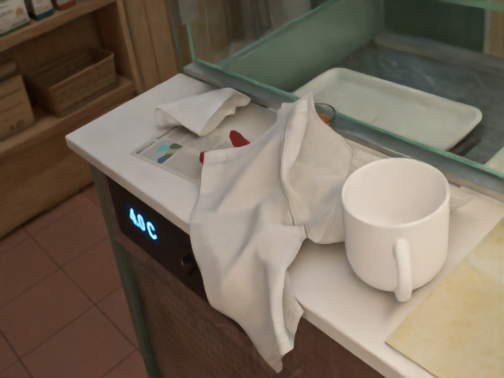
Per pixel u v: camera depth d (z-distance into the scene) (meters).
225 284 0.770
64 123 2.717
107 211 1.206
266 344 0.751
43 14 2.567
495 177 0.794
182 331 1.190
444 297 0.664
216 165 0.918
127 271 1.274
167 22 3.250
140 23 3.146
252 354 0.930
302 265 0.748
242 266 0.756
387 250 0.644
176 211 0.884
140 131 1.097
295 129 0.834
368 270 0.670
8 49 2.744
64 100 2.714
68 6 2.634
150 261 1.122
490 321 0.628
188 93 1.185
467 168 0.820
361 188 0.729
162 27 3.238
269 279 0.715
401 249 0.620
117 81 2.937
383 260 0.652
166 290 1.158
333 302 0.691
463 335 0.621
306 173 0.841
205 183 0.911
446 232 0.662
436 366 0.597
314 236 0.755
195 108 1.057
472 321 0.632
